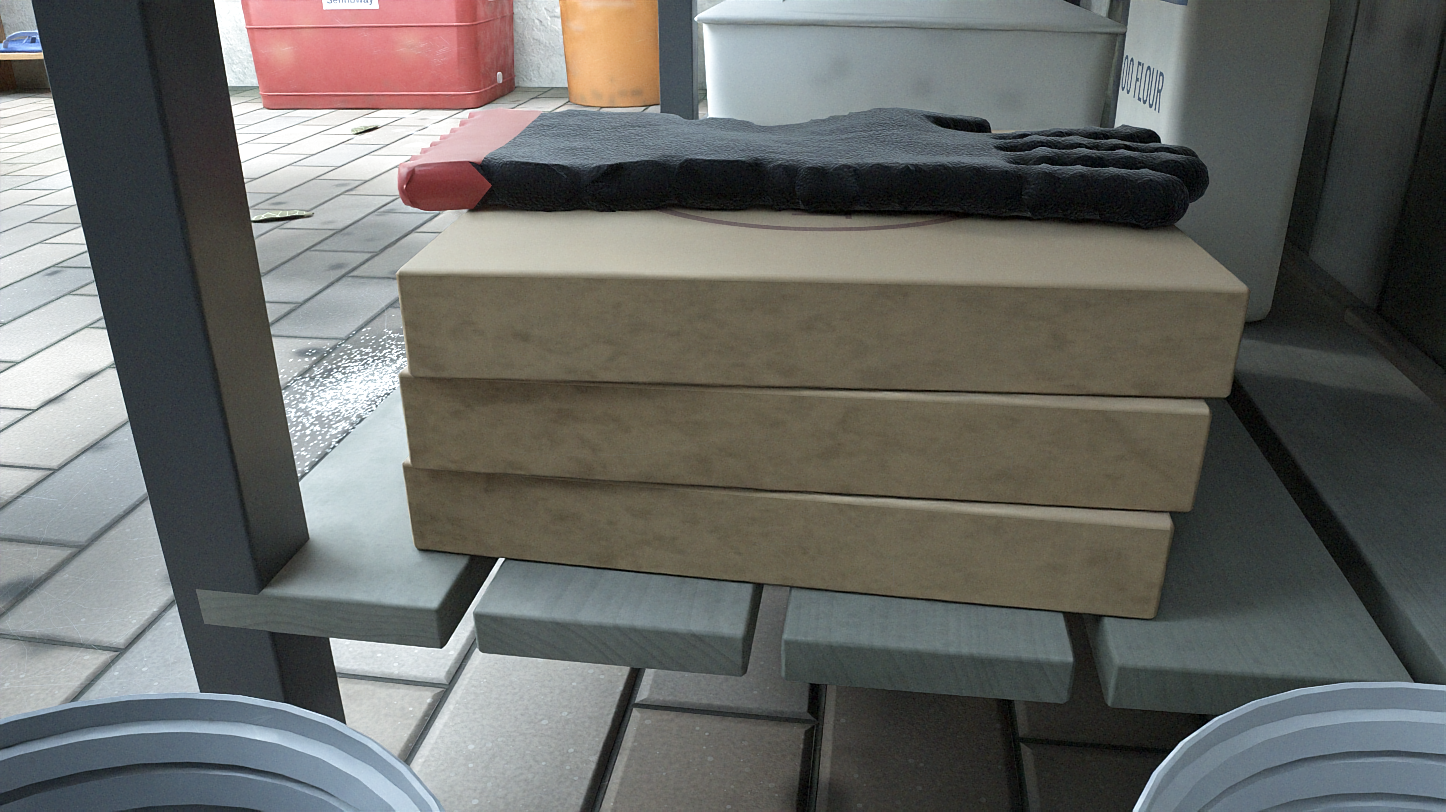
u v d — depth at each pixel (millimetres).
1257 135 603
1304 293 713
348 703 582
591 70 2409
